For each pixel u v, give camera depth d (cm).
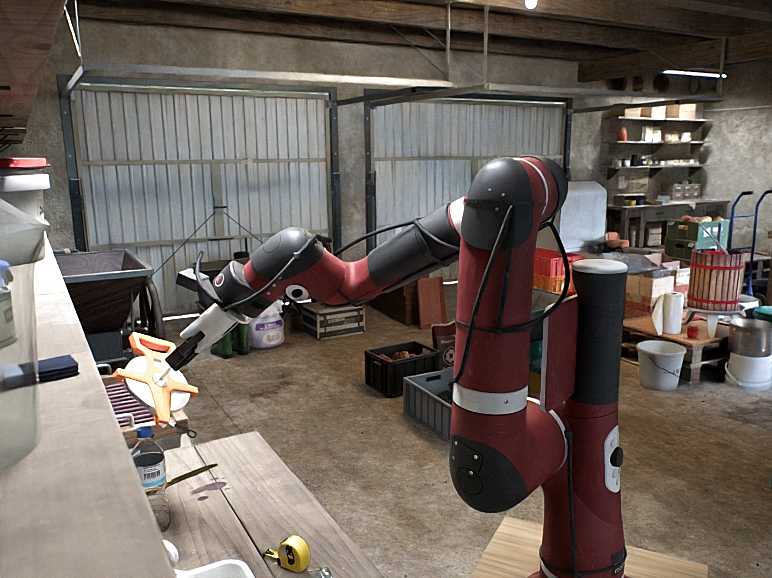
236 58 589.3
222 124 598.8
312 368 459.4
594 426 100.6
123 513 35.0
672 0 547.9
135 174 570.8
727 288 419.3
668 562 124.3
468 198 87.2
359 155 667.1
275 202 638.6
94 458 41.4
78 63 528.4
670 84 876.3
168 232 593.4
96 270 246.0
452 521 266.6
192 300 614.7
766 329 401.5
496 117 749.4
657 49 692.8
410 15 542.4
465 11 567.8
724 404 386.9
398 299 580.4
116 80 543.6
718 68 878.3
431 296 561.5
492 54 725.8
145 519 34.4
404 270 110.0
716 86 898.3
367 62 653.2
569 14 515.3
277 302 504.8
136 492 37.2
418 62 681.7
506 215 82.5
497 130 756.1
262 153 623.5
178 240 594.1
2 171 110.1
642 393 405.7
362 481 299.9
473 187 86.7
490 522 265.6
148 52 552.5
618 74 739.9
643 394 404.0
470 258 86.5
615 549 103.6
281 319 513.1
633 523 264.0
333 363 469.9
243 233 628.2
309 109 638.9
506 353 86.3
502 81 739.1
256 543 117.1
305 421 368.1
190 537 119.1
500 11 582.8
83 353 63.6
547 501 108.5
